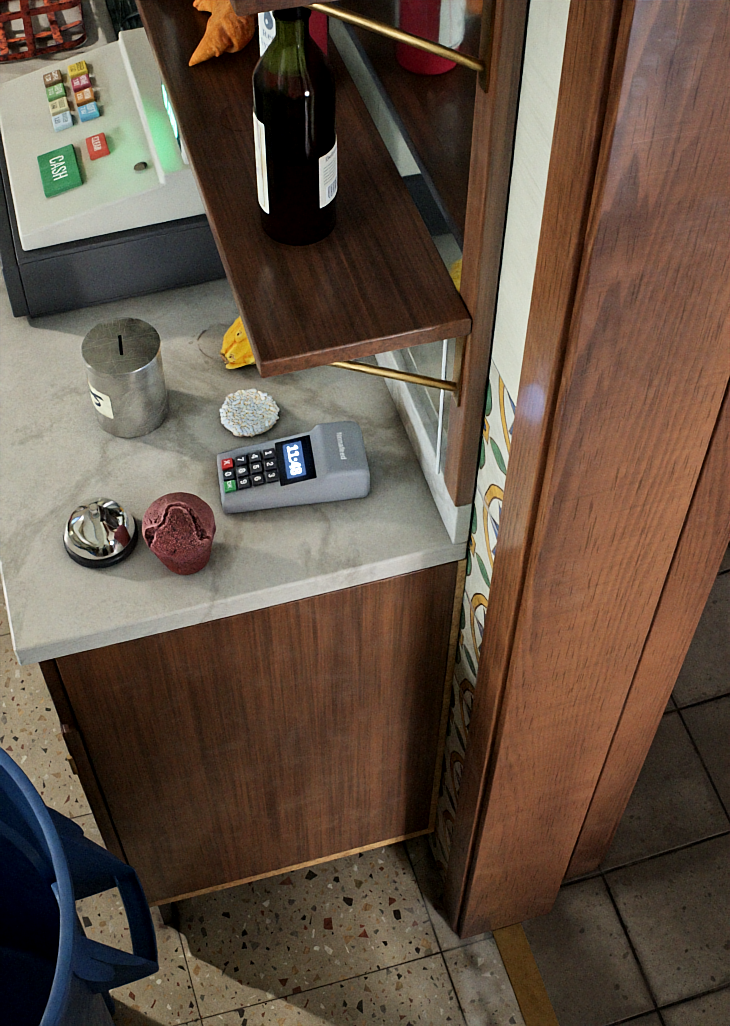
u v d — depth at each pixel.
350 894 2.214
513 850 1.907
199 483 1.588
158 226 1.697
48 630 1.463
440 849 2.178
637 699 1.746
